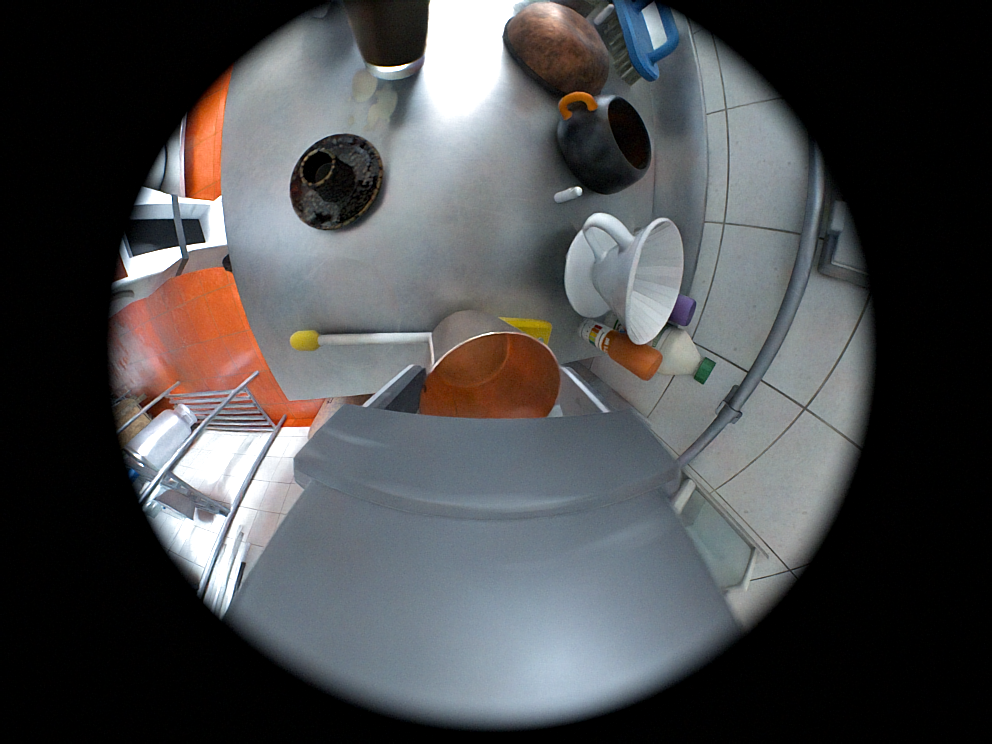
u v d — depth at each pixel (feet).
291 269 0.323
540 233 0.542
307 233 0.303
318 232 0.317
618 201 0.551
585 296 0.566
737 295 0.367
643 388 0.951
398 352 0.580
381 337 0.489
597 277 0.478
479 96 0.245
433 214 0.419
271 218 0.225
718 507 0.319
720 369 0.479
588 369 1.444
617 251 0.366
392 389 0.239
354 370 0.547
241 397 1.763
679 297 0.471
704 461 0.493
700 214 0.398
